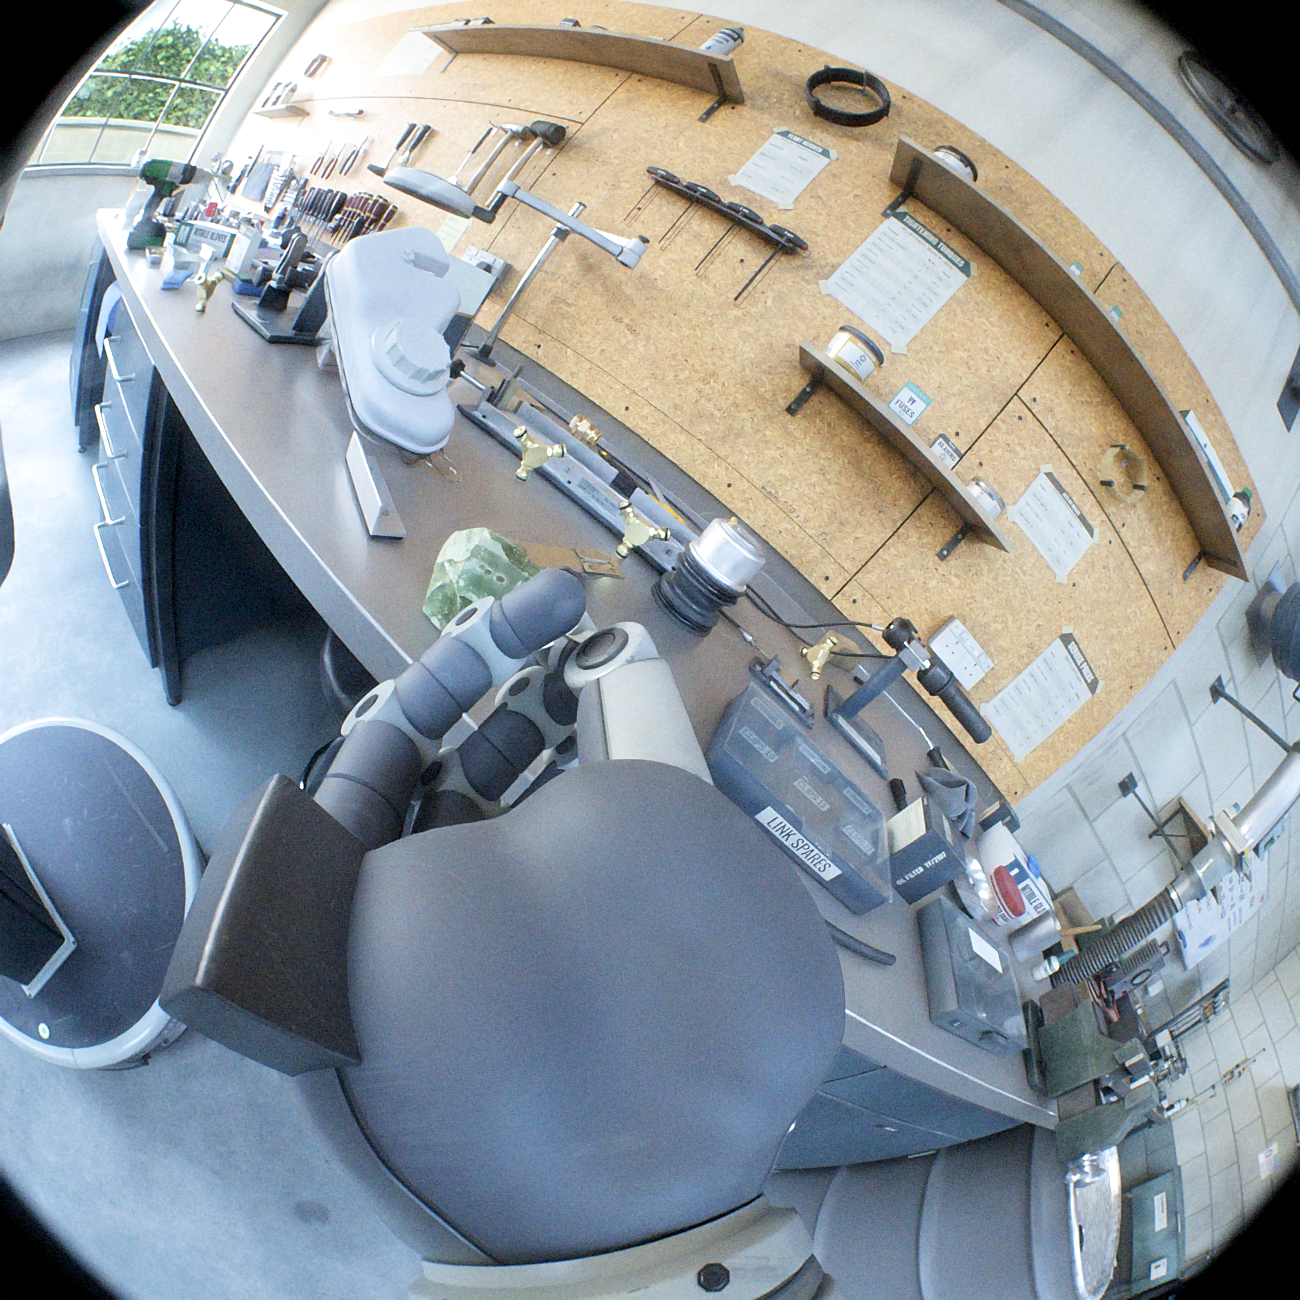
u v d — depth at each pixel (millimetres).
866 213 606
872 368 680
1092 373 557
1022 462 707
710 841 59
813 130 536
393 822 99
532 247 842
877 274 663
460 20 391
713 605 523
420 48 520
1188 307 344
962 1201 326
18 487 472
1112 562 686
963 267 584
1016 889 545
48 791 294
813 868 345
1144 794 825
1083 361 556
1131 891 916
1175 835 739
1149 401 451
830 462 860
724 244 734
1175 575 611
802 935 55
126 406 405
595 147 683
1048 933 475
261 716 925
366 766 100
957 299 624
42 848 244
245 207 949
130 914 327
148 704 696
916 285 644
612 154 685
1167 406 407
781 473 902
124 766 440
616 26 453
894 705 992
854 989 281
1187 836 690
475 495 449
